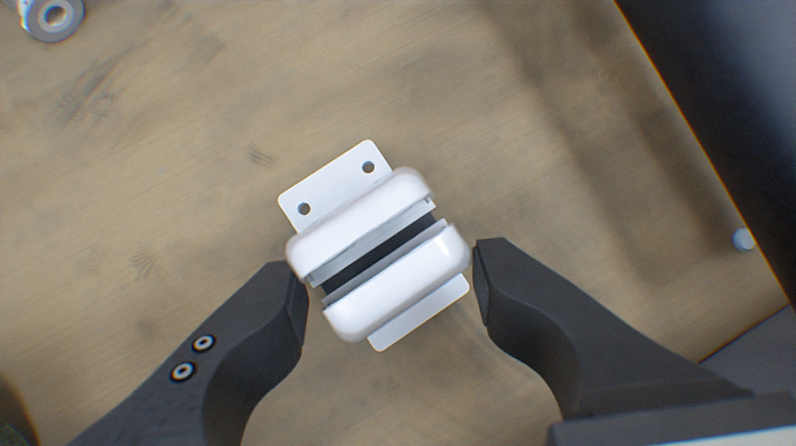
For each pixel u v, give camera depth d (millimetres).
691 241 214
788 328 195
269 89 210
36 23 190
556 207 212
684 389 86
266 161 208
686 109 155
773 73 126
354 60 213
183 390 96
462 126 213
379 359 203
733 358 197
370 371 202
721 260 214
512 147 213
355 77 213
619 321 102
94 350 197
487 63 216
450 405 203
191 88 209
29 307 197
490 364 205
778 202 137
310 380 201
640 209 214
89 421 195
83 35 208
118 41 209
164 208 204
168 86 208
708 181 217
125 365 197
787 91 125
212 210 205
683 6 135
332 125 210
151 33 210
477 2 218
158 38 210
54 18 200
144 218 203
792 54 122
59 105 205
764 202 142
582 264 211
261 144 208
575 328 101
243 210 205
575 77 218
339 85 212
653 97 219
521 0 220
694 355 210
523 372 205
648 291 211
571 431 72
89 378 196
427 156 211
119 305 199
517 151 213
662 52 150
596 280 210
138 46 209
